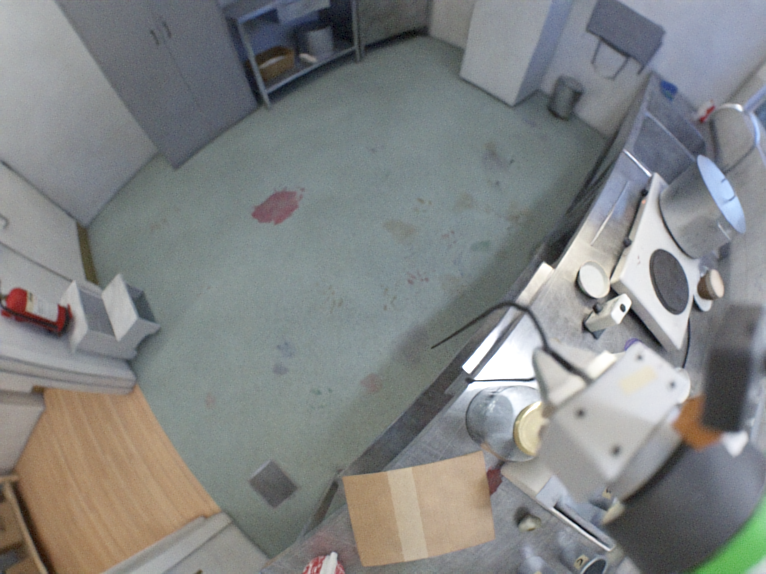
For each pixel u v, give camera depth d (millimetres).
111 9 612
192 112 1639
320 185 1782
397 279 1563
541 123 2081
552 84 2122
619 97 1686
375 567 394
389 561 397
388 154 1880
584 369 164
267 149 1909
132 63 992
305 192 1762
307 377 1376
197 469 1166
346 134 1952
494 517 433
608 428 114
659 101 1104
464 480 461
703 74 886
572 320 576
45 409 1119
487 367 543
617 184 729
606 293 575
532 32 1441
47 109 813
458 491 453
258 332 1450
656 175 684
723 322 61
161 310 1475
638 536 66
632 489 91
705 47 731
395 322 1482
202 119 1752
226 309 1489
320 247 1626
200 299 1506
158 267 1575
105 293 1245
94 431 1149
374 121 2006
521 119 2081
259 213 1708
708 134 1011
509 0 1332
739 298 471
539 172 1867
